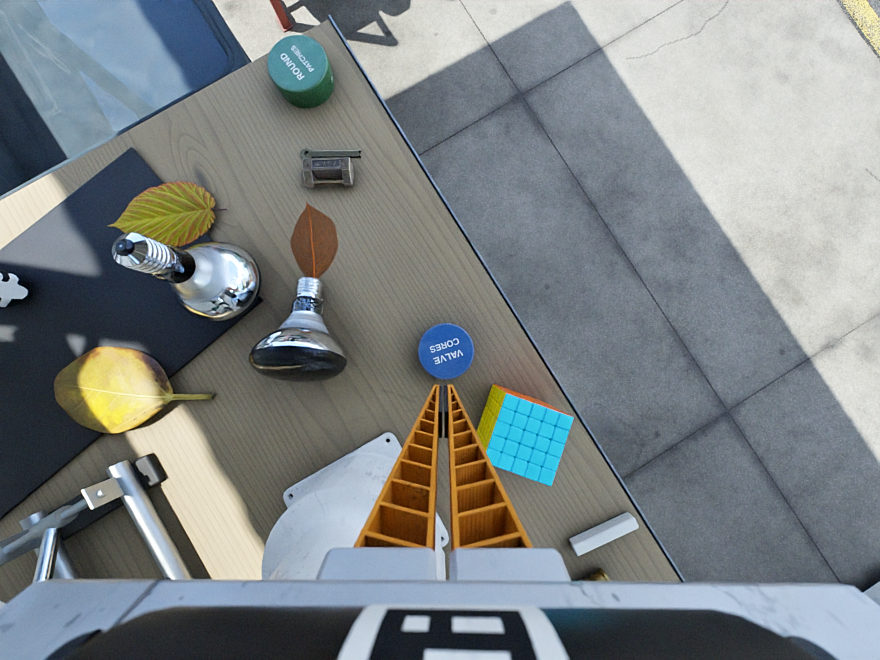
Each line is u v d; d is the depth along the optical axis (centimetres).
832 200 125.5
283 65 30.0
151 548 27.4
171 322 30.3
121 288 30.4
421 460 11.1
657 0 129.5
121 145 31.6
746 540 117.7
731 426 120.0
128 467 28.6
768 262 123.8
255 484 29.9
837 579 117.4
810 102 127.7
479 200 124.0
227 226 31.3
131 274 30.5
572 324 121.6
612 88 127.2
